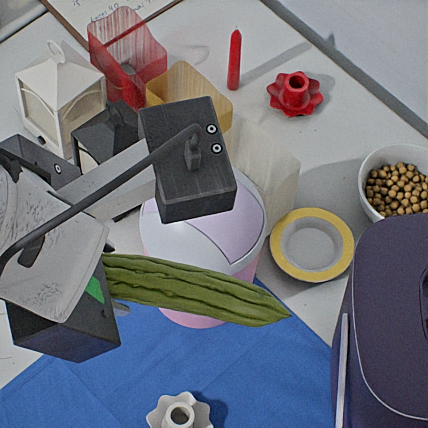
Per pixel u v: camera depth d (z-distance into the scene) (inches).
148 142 27.35
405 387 36.26
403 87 52.50
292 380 45.12
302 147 50.69
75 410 44.22
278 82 52.07
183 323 45.82
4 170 26.37
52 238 26.18
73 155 47.58
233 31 53.85
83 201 24.19
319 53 53.35
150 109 27.69
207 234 40.66
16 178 26.51
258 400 44.66
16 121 50.91
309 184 49.74
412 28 49.35
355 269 38.51
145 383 44.86
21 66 52.44
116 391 44.66
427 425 36.46
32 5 54.26
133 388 44.74
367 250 38.78
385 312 37.54
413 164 49.17
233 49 49.66
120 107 46.35
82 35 53.27
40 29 53.55
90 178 28.15
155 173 27.05
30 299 26.09
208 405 44.05
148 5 54.29
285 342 45.93
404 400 36.09
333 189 49.65
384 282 38.10
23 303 26.12
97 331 29.66
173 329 46.06
